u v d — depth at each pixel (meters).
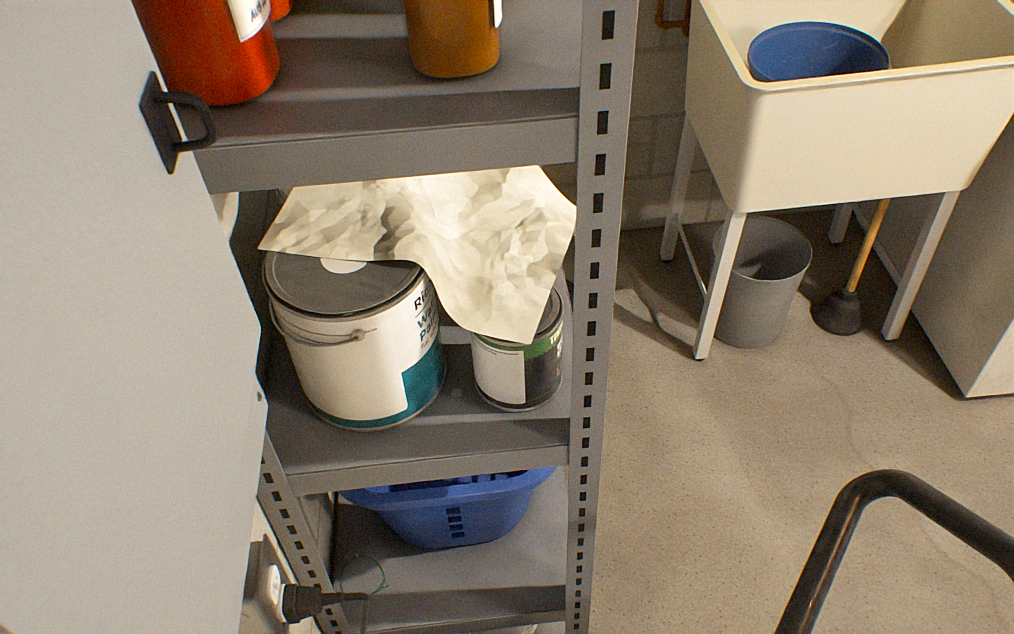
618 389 2.192
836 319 2.270
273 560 0.801
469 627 1.260
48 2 0.352
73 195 0.352
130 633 0.366
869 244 2.116
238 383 0.555
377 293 0.832
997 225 1.908
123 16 0.429
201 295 0.499
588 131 0.624
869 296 2.386
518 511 1.267
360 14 0.732
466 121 0.616
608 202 0.677
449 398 0.983
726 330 2.247
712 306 2.086
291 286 0.844
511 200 1.028
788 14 1.997
